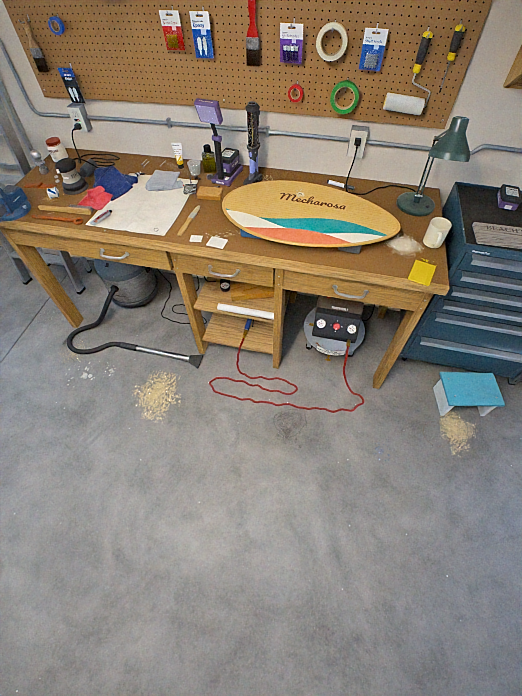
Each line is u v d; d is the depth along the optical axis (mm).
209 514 1681
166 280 2578
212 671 1348
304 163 1702
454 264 1422
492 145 1419
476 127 1396
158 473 1795
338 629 1418
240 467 1806
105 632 1423
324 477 1769
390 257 1369
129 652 1385
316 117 1519
